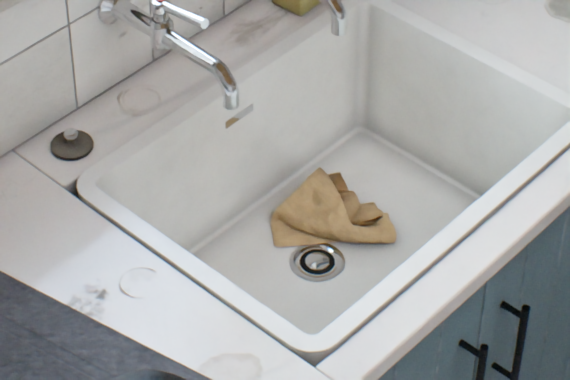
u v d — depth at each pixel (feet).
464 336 6.518
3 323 5.938
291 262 7.312
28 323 5.936
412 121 7.806
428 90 7.616
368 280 7.214
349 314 5.952
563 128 6.843
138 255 6.259
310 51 7.483
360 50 7.822
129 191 6.825
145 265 6.212
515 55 7.316
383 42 7.708
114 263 6.222
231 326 5.935
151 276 6.161
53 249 6.290
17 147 6.816
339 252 7.363
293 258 7.335
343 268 7.277
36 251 6.281
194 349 5.840
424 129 7.765
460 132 7.577
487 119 7.395
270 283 7.208
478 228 6.360
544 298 7.077
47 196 6.553
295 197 7.481
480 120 7.434
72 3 6.695
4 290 6.084
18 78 6.630
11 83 6.609
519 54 7.322
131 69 7.206
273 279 7.229
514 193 6.532
